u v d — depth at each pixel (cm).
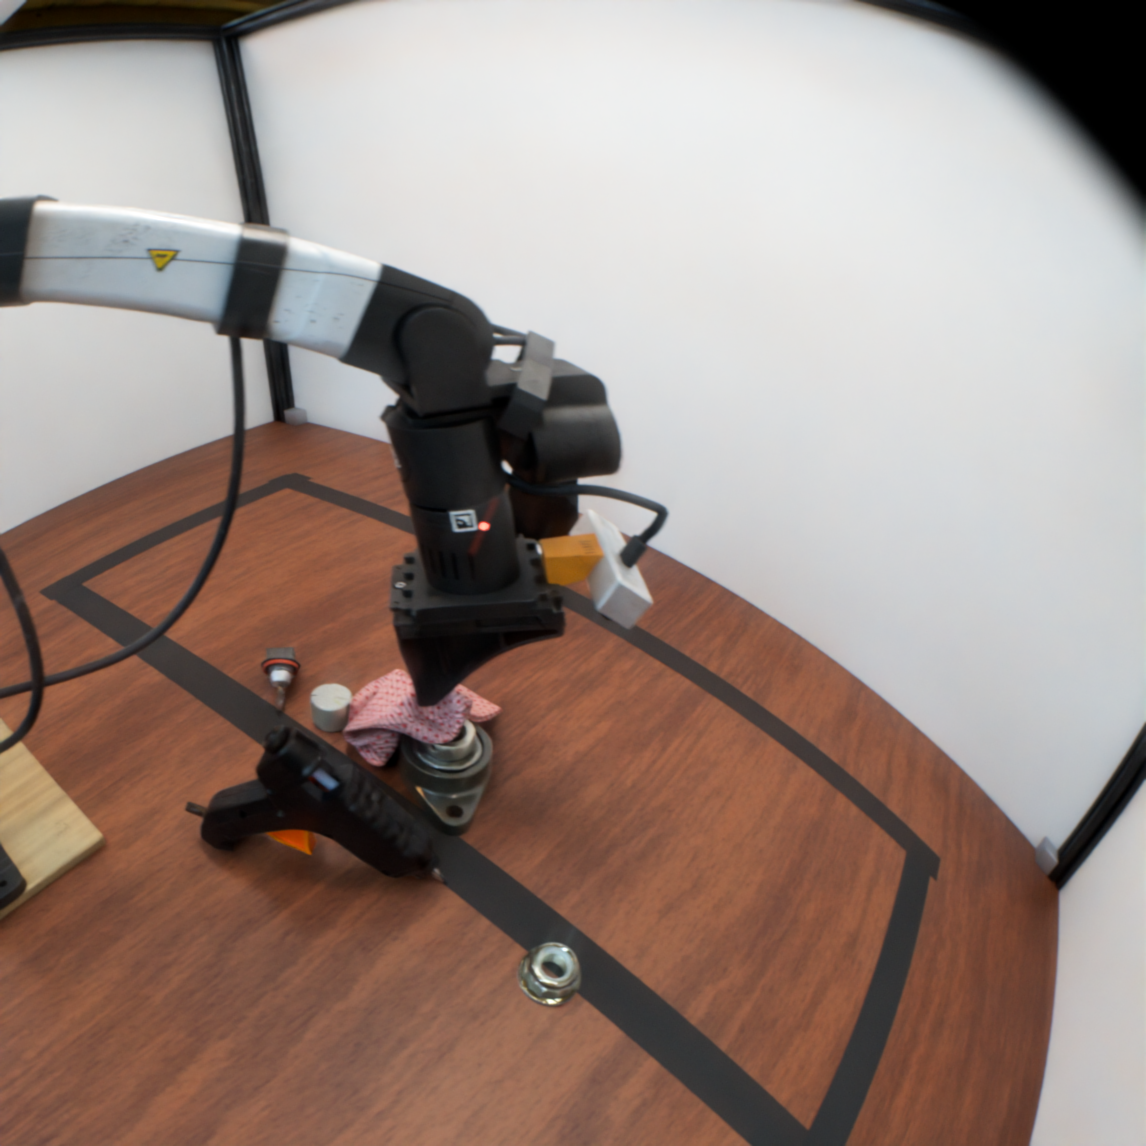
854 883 39.6
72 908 47.3
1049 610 23.6
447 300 20.9
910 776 44.6
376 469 85.7
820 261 23.3
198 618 66.0
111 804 52.5
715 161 22.1
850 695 51.8
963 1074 27.8
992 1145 23.3
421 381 24.1
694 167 24.6
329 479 84.4
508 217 47.0
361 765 51.9
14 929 46.8
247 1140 36.7
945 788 43.0
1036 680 29.0
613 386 57.1
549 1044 37.6
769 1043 34.4
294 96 44.5
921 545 36.1
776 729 49.8
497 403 27.1
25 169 46.2
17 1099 39.3
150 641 38.7
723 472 53.5
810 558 50.6
